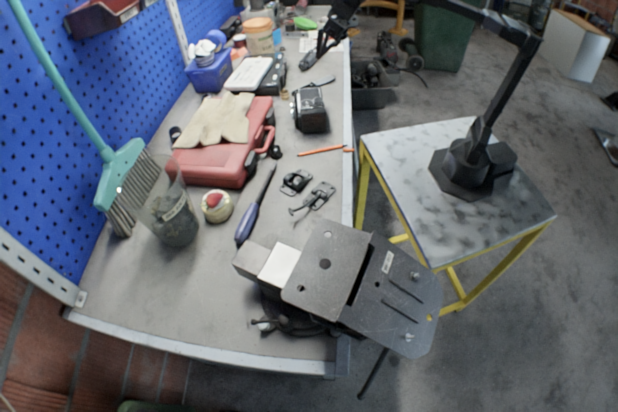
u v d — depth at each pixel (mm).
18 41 357
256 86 965
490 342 1241
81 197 622
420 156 842
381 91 2254
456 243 659
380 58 2658
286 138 881
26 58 391
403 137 897
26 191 445
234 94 1018
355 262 421
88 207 649
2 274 398
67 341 568
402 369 1221
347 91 1028
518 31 418
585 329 1166
